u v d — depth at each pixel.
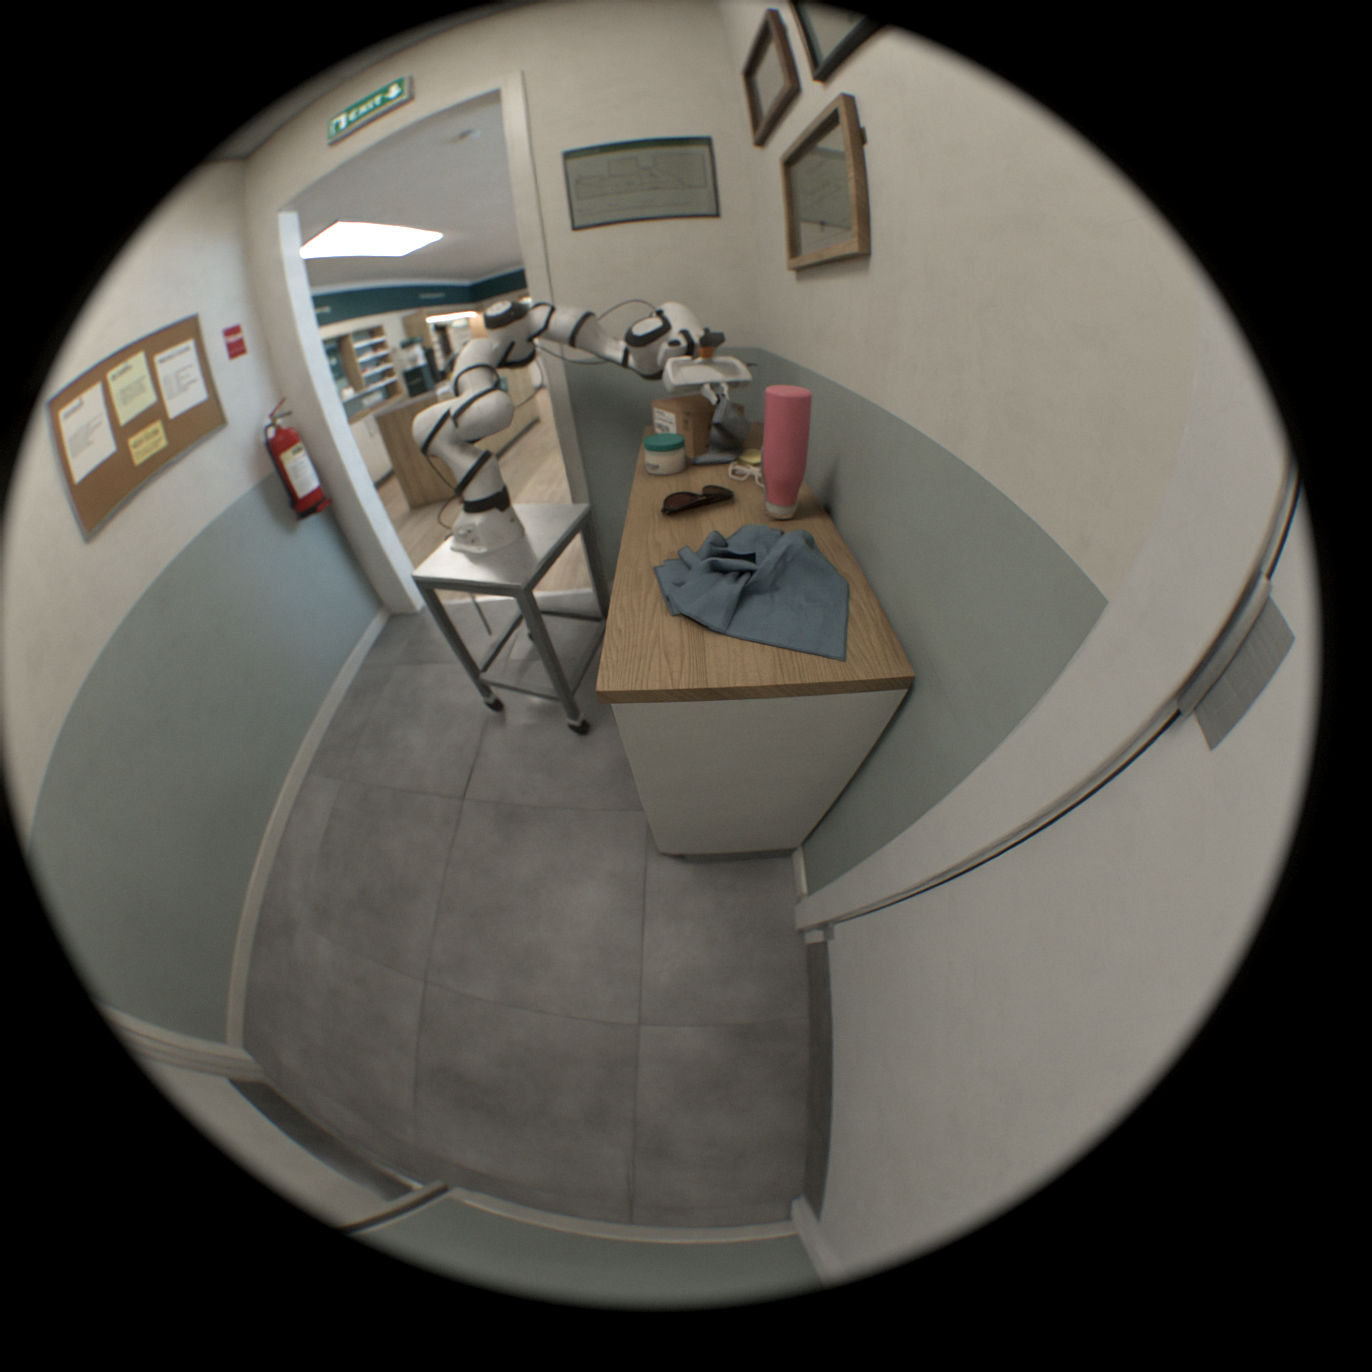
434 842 1.038
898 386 0.358
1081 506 0.152
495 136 0.837
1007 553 0.242
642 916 0.880
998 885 0.223
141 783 0.434
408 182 1.021
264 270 0.514
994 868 0.235
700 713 0.449
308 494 1.119
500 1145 0.387
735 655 0.441
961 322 0.212
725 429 0.758
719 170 0.568
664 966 0.783
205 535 0.746
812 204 0.362
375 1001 0.653
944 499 0.323
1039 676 0.212
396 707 1.431
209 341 0.481
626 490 1.409
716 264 0.816
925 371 0.296
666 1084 0.555
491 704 1.346
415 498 2.879
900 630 0.450
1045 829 0.185
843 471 0.579
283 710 1.142
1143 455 0.087
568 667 1.503
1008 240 0.104
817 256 0.407
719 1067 0.578
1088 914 0.114
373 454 3.440
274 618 1.115
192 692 0.711
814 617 0.466
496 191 1.684
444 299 4.553
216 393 0.617
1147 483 0.090
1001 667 0.260
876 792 0.510
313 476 1.121
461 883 0.949
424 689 1.488
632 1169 0.362
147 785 0.457
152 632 0.547
